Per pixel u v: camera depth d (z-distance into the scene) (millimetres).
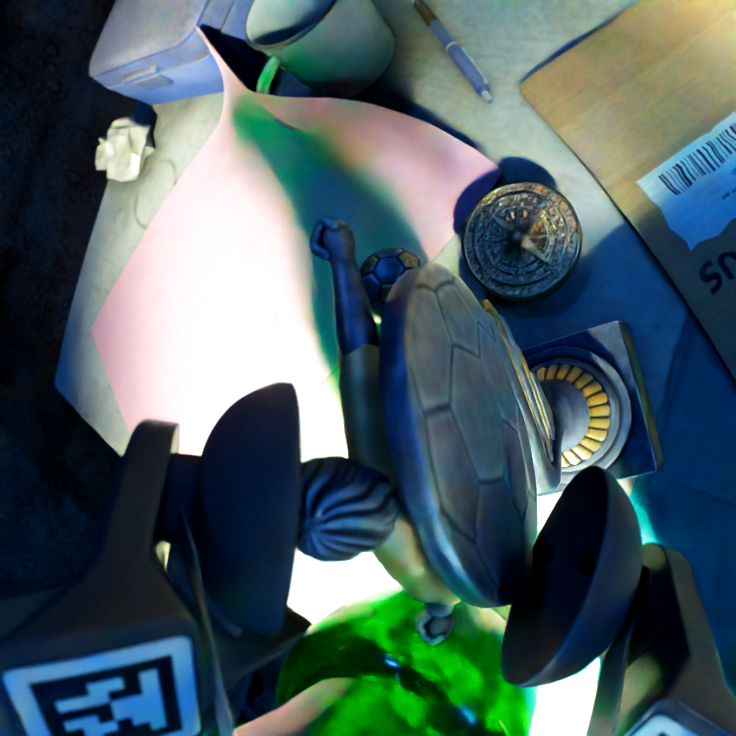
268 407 63
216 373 386
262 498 54
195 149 438
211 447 63
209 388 388
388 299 76
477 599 68
